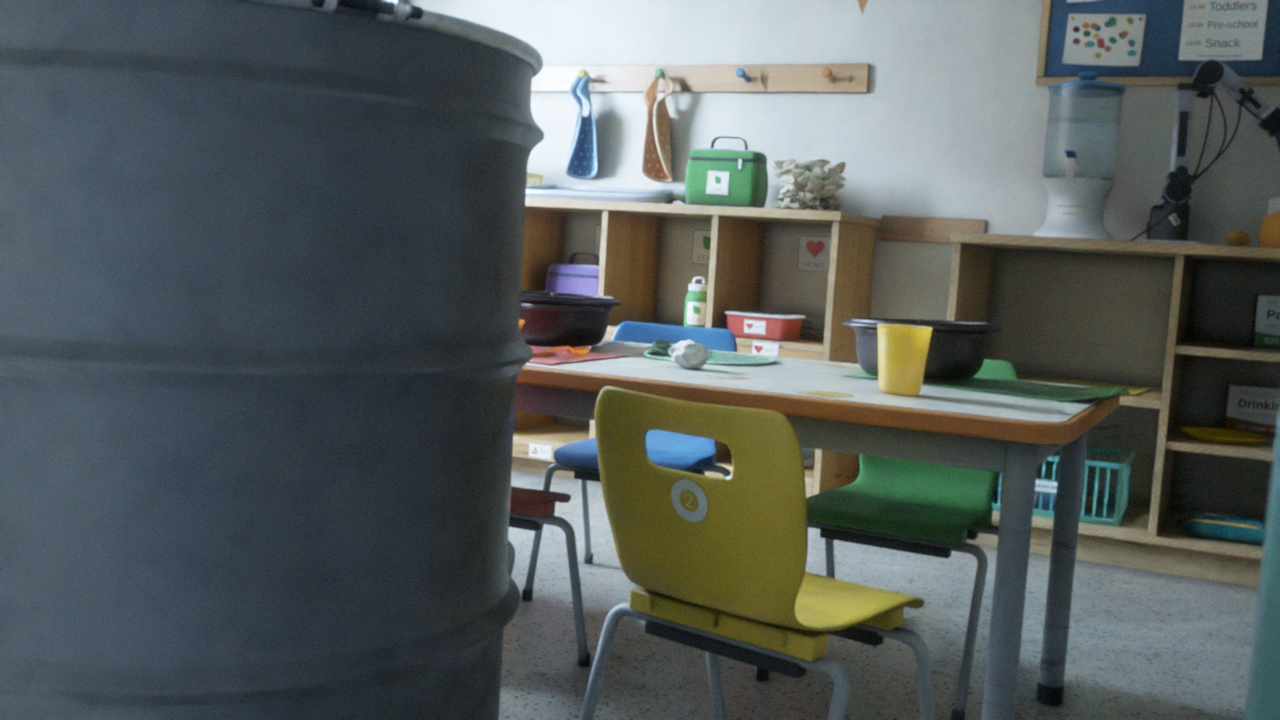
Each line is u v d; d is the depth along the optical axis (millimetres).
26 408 1063
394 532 1162
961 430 1525
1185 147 3112
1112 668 2223
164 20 1027
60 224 1043
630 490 1412
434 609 1212
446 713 1244
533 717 1826
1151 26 3275
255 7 1042
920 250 3580
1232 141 3219
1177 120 3113
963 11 3490
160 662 1076
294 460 1096
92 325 1048
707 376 1794
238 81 1029
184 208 1044
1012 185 3460
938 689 2056
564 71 4020
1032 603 2630
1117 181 3343
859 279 3508
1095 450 3294
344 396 1111
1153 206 3155
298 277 1080
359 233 1104
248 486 1082
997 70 3460
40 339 1050
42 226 1046
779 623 1348
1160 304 3300
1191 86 3079
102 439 1057
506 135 1233
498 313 1267
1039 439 1489
